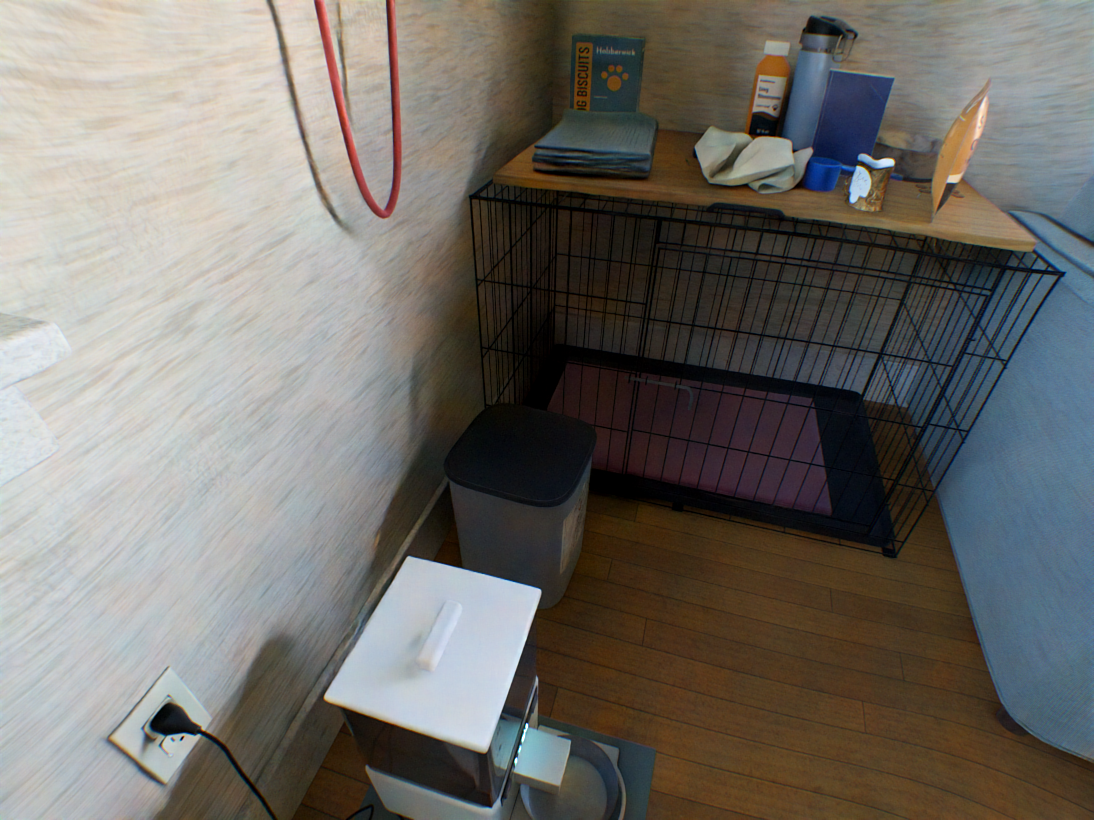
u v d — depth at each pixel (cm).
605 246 157.8
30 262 36.3
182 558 53.8
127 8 39.7
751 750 88.2
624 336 171.3
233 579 61.6
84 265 39.3
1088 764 88.8
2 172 34.8
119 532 46.3
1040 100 113.8
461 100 92.2
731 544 120.4
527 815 79.4
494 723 56.4
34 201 36.0
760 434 146.0
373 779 71.0
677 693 95.4
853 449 143.5
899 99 118.8
